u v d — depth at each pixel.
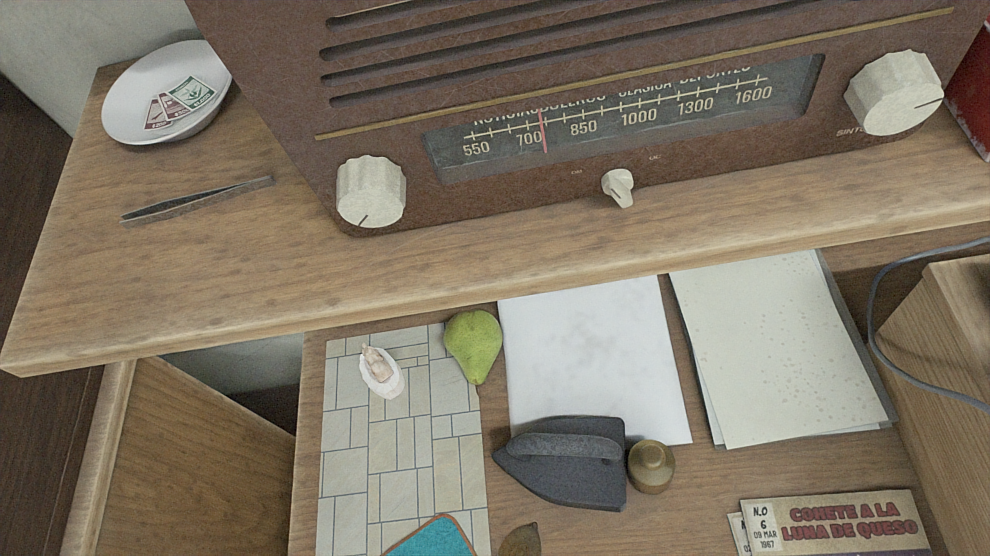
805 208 0.365
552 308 0.831
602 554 0.699
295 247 0.424
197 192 0.468
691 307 0.799
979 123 0.355
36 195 0.590
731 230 0.367
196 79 0.514
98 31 0.547
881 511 0.662
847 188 0.366
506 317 0.840
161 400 0.700
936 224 0.361
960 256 0.786
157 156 0.496
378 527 0.758
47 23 0.536
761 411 0.721
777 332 0.762
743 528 0.682
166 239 0.450
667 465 0.679
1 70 0.573
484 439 0.788
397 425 0.817
